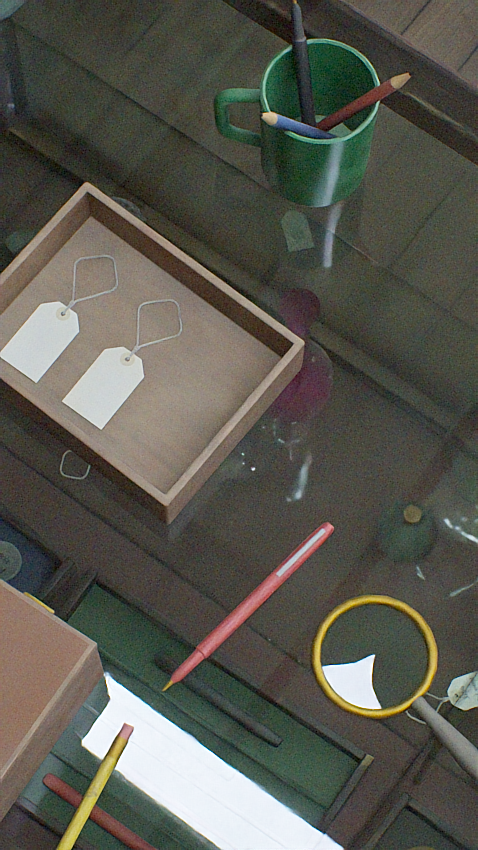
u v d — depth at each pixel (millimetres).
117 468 1116
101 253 1199
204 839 1589
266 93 1159
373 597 1122
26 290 1190
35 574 1664
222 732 1612
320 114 1231
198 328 1182
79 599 1643
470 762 1086
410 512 1607
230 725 1621
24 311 1186
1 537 1675
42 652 1043
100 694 1630
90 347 1178
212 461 1134
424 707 1099
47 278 1193
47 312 1184
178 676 1108
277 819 1595
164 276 1194
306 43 1145
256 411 1148
